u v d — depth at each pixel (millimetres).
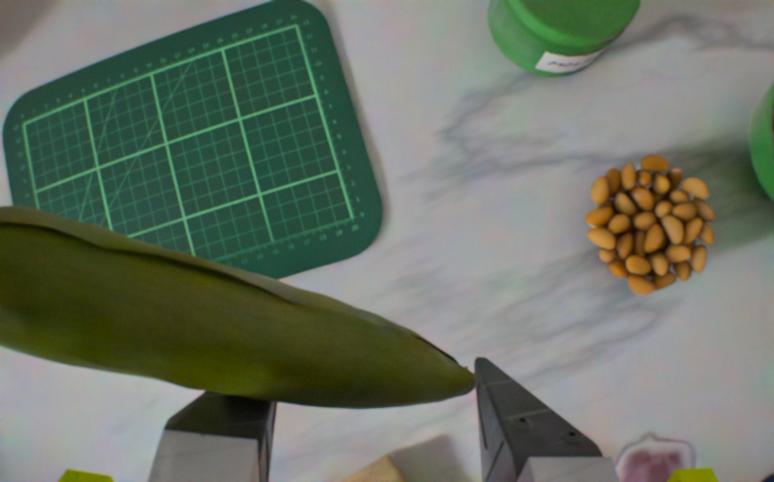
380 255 355
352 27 362
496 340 352
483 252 355
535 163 357
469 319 353
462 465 349
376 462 342
